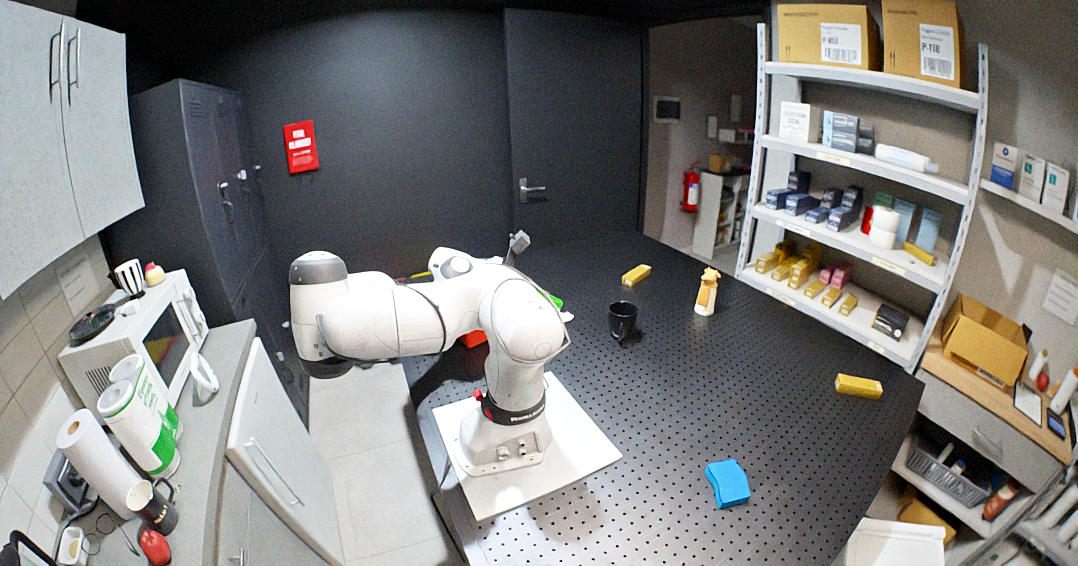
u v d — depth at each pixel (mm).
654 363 983
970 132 637
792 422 708
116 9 551
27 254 223
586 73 2072
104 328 519
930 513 641
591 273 1514
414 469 1524
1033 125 345
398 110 2010
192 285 987
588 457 697
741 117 3477
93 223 478
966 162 689
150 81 991
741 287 1344
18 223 193
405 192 2223
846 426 649
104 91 466
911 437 898
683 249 3702
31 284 315
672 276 1461
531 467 680
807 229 1141
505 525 565
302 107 1725
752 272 1453
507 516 583
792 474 578
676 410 808
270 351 1427
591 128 2235
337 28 1637
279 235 1917
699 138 3266
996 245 618
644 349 1038
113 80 500
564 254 1706
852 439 611
